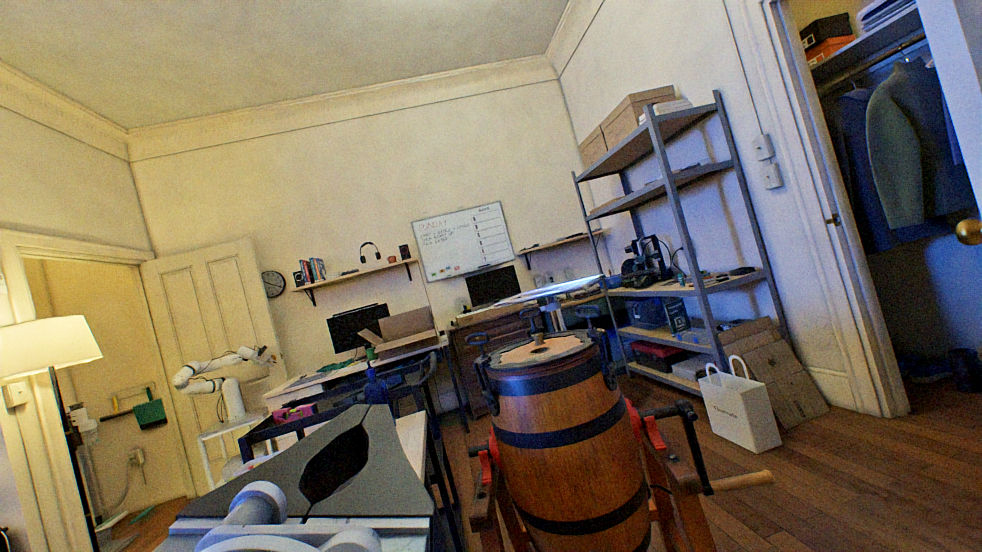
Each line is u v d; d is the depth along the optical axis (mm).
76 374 2977
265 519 106
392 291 3359
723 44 1908
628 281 2680
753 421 1627
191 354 2941
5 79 2182
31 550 1775
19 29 1967
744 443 1680
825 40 1892
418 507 119
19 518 1776
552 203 3620
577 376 900
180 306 2951
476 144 3549
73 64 2265
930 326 1969
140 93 2646
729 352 1862
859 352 1651
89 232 2558
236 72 2697
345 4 2370
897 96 1540
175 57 2419
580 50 3201
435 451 1249
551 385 891
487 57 3349
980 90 592
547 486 886
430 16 2670
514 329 3026
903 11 1519
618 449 895
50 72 2277
